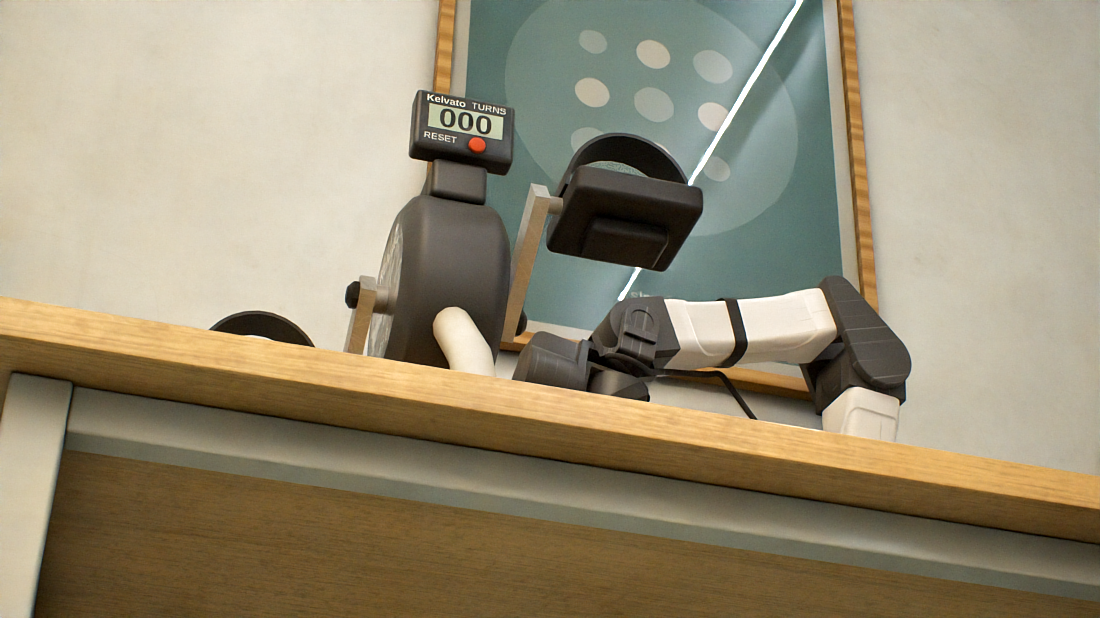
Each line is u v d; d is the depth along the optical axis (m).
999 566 1.153
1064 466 1.963
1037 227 2.132
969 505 1.143
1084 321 2.077
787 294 1.799
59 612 1.331
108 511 1.187
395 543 1.215
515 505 1.094
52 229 1.780
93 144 1.842
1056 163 2.194
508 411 1.065
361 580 1.267
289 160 1.897
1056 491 1.141
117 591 1.296
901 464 1.120
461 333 1.257
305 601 1.301
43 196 1.796
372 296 1.393
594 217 1.377
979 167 2.156
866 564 1.150
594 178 1.362
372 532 1.202
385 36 2.016
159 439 1.043
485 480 1.086
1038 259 2.106
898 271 2.041
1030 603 1.267
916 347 1.992
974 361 2.004
